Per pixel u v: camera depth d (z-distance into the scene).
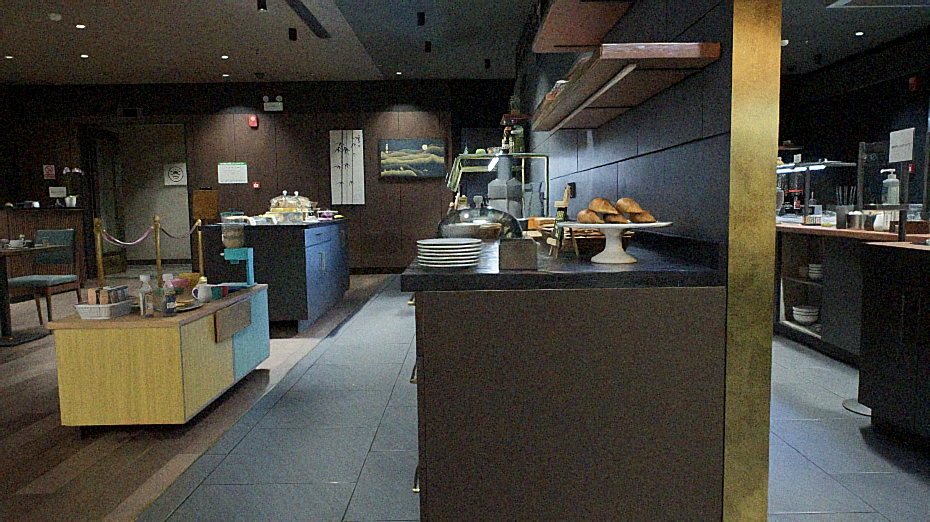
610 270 1.468
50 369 4.224
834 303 4.115
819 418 3.069
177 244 11.725
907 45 7.113
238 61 7.981
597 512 1.504
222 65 8.194
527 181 6.189
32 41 6.877
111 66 8.154
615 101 2.102
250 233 5.261
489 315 1.460
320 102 9.356
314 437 2.921
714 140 1.528
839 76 8.411
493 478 1.495
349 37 6.912
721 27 1.478
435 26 6.532
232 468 2.590
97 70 8.378
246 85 9.326
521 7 5.936
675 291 1.458
